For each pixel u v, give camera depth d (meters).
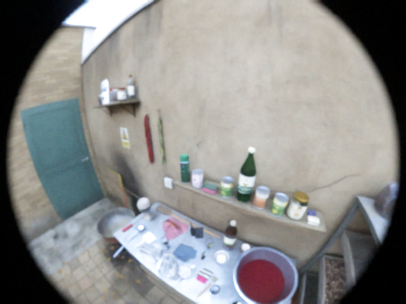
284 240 0.827
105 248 1.569
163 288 1.198
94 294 0.905
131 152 1.445
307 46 0.411
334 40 0.323
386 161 0.341
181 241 1.032
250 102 0.658
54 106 1.429
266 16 0.434
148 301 1.020
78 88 1.706
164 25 0.706
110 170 1.984
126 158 1.564
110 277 1.188
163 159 1.152
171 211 1.334
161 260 0.801
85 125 2.020
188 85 0.802
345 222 0.517
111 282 1.130
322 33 0.340
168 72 0.839
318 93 0.473
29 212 1.175
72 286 0.865
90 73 1.480
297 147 0.612
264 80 0.582
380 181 0.381
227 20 0.531
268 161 0.718
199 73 0.736
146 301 1.016
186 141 0.971
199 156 0.958
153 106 1.021
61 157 1.731
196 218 1.243
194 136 0.919
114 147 1.661
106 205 2.435
